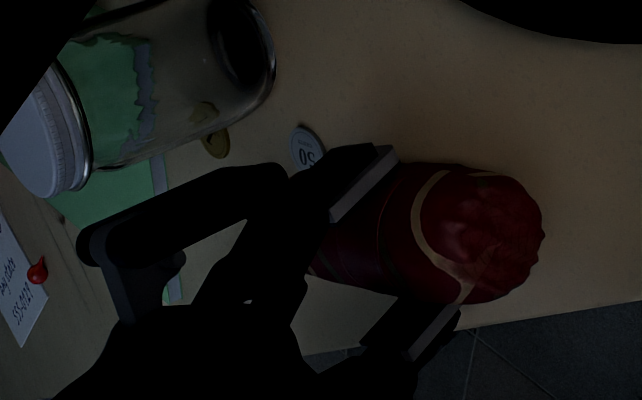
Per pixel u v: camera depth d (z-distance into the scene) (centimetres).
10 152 39.6
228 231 51.7
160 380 26.7
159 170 54.5
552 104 31.4
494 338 181.9
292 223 29.8
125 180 57.0
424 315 33.8
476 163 35.1
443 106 35.4
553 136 31.8
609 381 162.8
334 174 31.5
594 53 29.4
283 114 43.6
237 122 46.9
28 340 89.9
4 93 6.5
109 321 71.1
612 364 160.9
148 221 26.5
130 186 56.8
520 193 31.2
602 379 163.9
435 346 34.1
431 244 29.9
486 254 30.5
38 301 82.1
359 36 37.5
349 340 46.3
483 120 34.0
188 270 57.4
